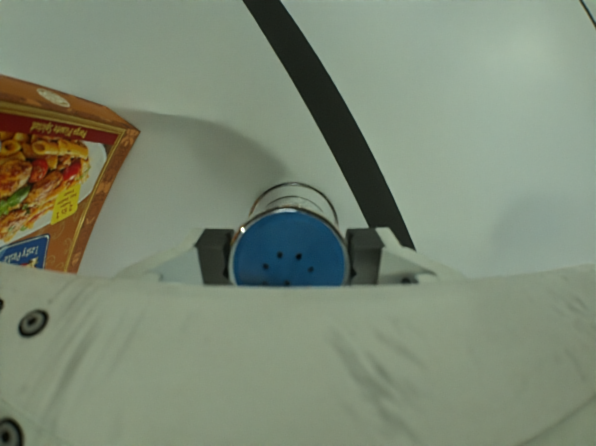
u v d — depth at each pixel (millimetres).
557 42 140
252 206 158
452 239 165
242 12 143
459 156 157
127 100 150
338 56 149
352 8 143
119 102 150
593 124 151
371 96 152
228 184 159
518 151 156
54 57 141
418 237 164
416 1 141
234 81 150
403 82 151
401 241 164
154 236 163
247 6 143
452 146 156
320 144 156
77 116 93
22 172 76
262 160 157
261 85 151
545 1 132
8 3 118
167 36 145
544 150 156
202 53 147
